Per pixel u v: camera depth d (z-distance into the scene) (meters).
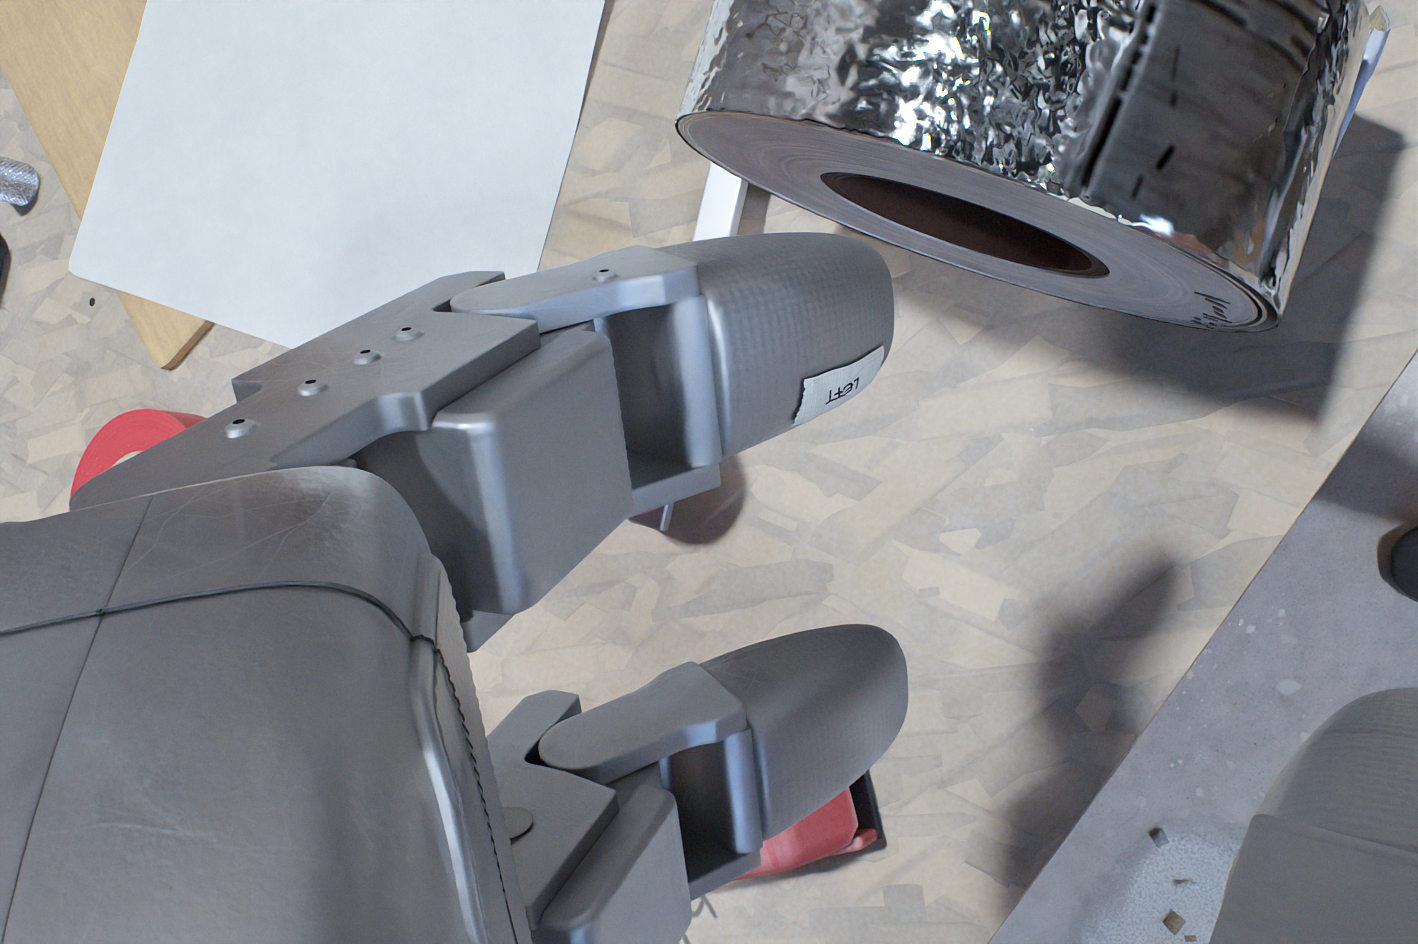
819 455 0.357
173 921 0.054
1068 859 1.117
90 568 0.075
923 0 0.207
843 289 0.144
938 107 0.206
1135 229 0.209
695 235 0.357
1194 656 0.312
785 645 0.171
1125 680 0.319
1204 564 0.312
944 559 0.340
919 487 0.344
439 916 0.064
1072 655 0.325
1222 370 0.311
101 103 0.486
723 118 0.242
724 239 0.146
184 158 0.464
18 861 0.055
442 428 0.105
